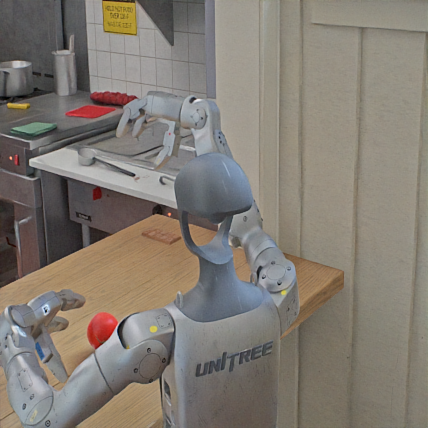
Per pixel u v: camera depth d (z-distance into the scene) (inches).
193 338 46.33
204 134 55.81
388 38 70.63
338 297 80.40
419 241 73.47
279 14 77.83
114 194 121.62
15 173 127.79
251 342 48.00
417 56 69.15
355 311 80.01
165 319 47.07
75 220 129.64
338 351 81.87
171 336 46.69
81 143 128.60
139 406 56.23
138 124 60.75
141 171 114.33
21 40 165.33
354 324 80.44
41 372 48.28
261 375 48.98
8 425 54.50
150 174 112.87
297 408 88.02
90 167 116.85
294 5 76.51
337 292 76.16
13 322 51.03
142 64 146.64
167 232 86.41
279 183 82.37
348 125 75.31
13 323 50.96
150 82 146.24
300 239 82.77
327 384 83.79
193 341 46.31
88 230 131.02
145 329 46.50
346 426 83.43
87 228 130.81
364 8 70.91
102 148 124.79
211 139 55.40
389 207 74.22
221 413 48.16
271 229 81.51
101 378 45.72
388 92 71.76
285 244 83.57
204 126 55.92
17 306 53.51
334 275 75.81
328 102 76.26
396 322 76.40
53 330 58.11
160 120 141.67
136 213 119.13
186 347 46.30
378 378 79.21
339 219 78.29
